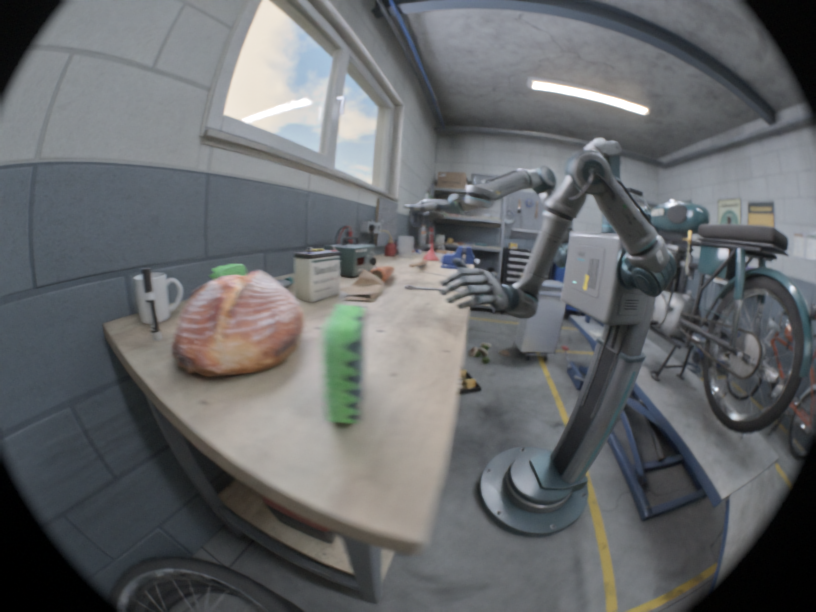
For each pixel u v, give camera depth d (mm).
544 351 2093
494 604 302
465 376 1841
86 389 219
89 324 255
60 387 149
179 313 434
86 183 215
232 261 689
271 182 803
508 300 522
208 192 562
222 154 573
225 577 215
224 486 574
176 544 270
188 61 344
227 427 185
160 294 368
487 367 2039
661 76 1001
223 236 642
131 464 275
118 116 237
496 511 700
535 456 895
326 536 420
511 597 316
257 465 152
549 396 1567
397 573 469
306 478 152
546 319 2044
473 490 865
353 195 1421
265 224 811
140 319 346
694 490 370
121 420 293
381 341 432
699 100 907
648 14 479
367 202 1617
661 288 372
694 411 545
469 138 3598
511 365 2065
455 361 373
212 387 237
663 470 624
